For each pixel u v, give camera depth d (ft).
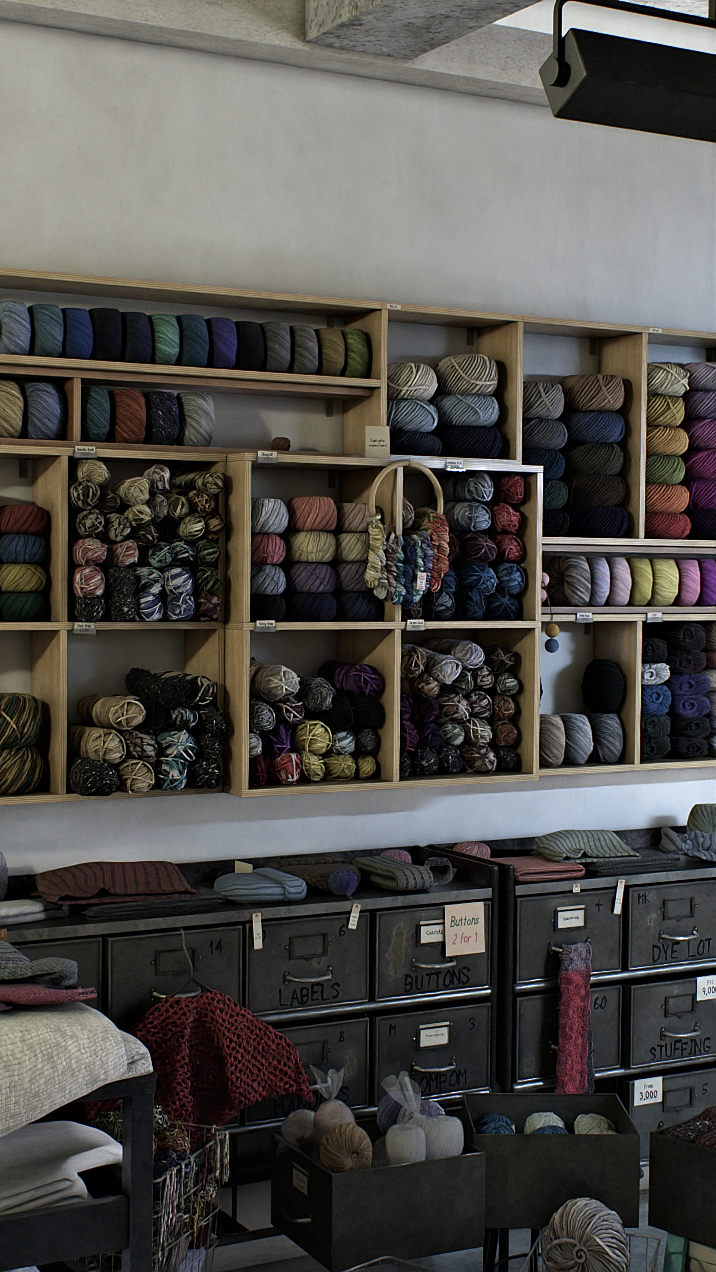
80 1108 13.502
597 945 15.922
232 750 14.714
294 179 15.697
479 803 16.847
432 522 15.279
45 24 14.516
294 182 15.698
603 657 17.269
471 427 16.035
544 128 16.923
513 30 15.511
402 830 16.457
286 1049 14.177
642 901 16.135
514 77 15.533
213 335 14.827
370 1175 13.431
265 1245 15.936
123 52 14.904
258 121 15.512
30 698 14.173
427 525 15.257
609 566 16.954
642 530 16.820
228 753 14.779
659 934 16.227
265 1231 14.424
